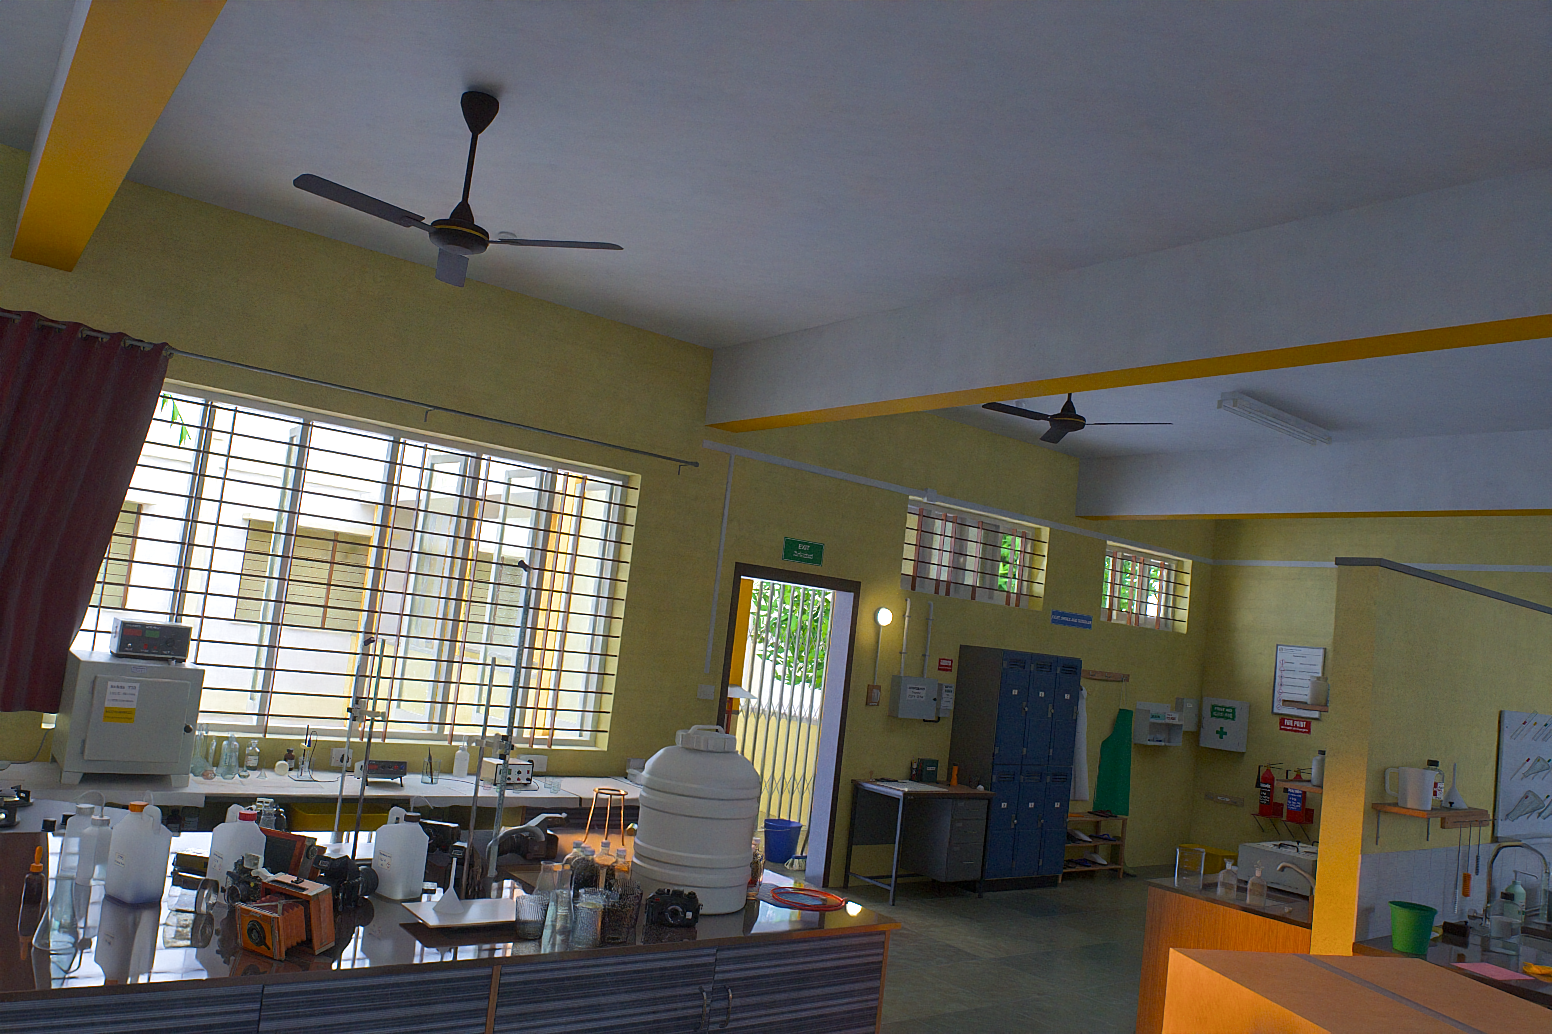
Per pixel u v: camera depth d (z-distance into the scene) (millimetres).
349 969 2400
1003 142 3909
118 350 5143
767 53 3488
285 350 5721
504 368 6456
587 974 2784
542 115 4113
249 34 3713
